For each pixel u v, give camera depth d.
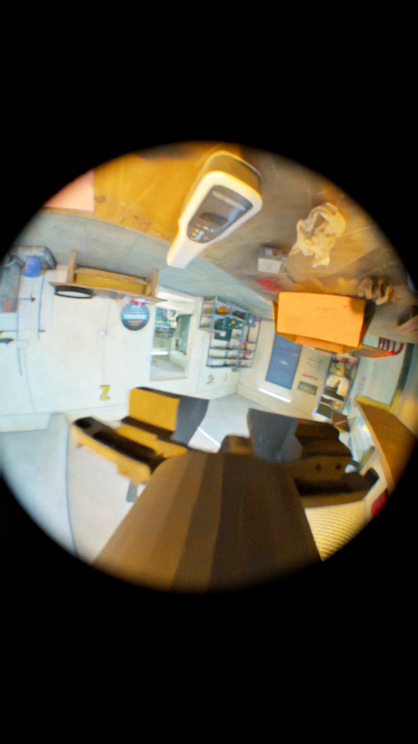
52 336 1.662
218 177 0.060
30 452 1.199
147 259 1.617
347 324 0.274
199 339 3.767
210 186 0.069
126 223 0.168
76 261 1.420
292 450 0.052
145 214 0.151
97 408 2.477
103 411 2.587
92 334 2.130
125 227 0.906
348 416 1.177
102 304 2.095
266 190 0.088
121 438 0.062
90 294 1.560
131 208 0.133
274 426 0.075
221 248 0.245
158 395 0.065
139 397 0.067
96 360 2.293
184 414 0.077
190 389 4.046
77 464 1.476
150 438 0.061
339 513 0.179
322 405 2.260
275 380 4.463
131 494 1.114
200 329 3.571
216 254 0.272
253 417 0.111
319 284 0.270
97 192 0.086
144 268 1.925
